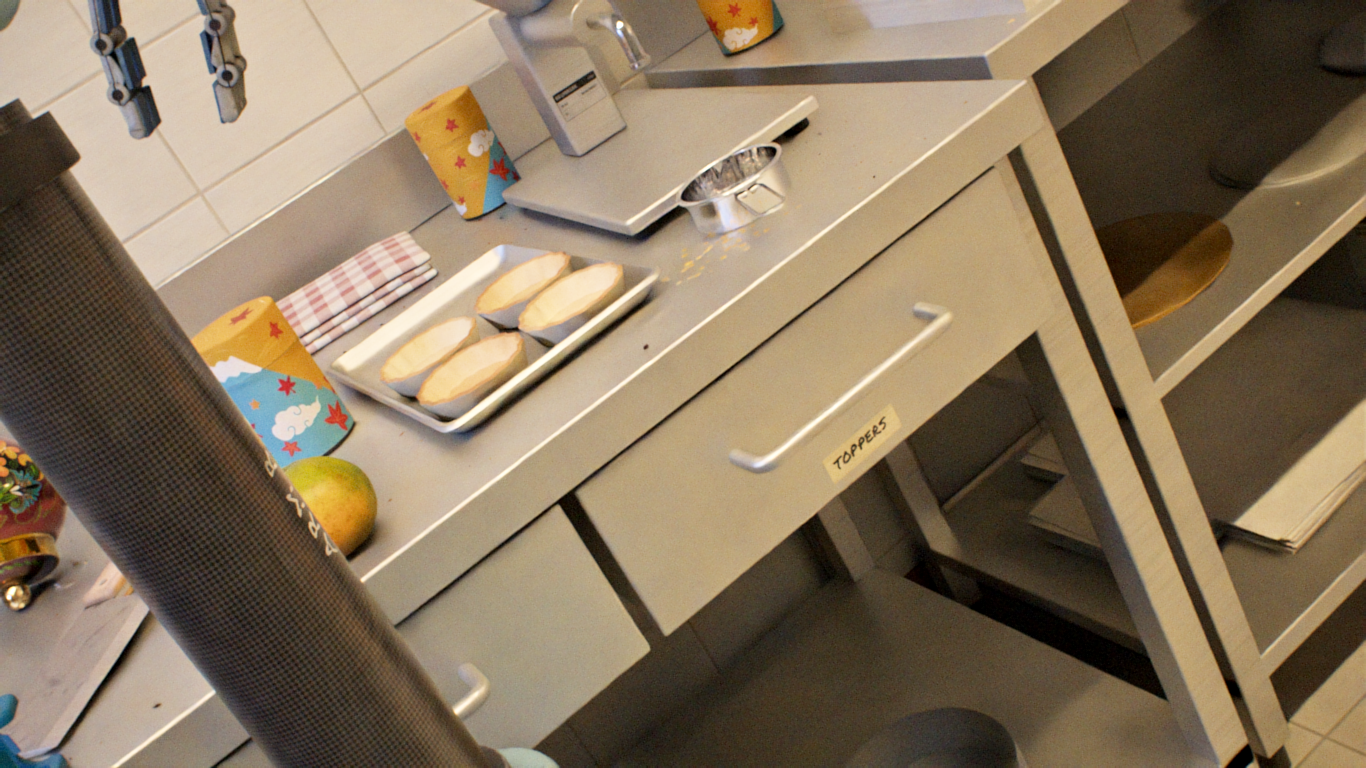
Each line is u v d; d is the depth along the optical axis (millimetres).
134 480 463
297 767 515
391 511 923
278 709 501
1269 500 1608
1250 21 1915
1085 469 1187
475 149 1408
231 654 491
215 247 1440
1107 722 1435
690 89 1468
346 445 1067
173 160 1425
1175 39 2033
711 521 977
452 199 1444
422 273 1333
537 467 900
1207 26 1972
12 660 1027
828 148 1108
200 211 1446
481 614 907
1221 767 1323
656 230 1138
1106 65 1980
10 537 1082
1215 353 1899
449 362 1039
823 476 1015
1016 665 1567
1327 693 1586
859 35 1335
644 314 1000
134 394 458
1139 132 1788
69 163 450
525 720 936
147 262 1430
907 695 1612
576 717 1764
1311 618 1490
